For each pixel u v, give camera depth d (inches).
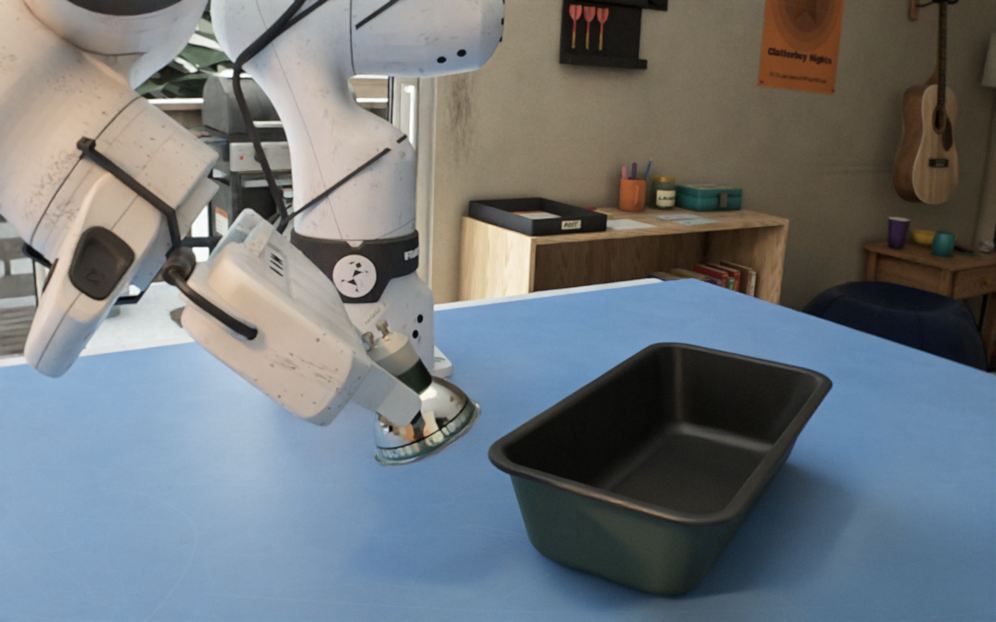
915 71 137.72
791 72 120.45
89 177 14.10
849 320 113.00
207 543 20.88
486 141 95.88
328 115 28.45
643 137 108.22
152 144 14.74
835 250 136.47
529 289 87.37
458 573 20.36
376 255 29.81
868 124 133.62
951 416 31.37
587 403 24.46
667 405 29.02
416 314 31.75
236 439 26.85
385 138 29.41
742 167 119.56
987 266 132.59
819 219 132.16
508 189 99.09
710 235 117.83
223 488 23.69
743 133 118.03
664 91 108.26
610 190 107.40
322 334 13.54
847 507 24.22
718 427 28.54
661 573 18.99
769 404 27.70
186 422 27.84
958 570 20.91
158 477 24.02
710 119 113.88
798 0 117.78
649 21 104.17
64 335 13.40
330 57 28.23
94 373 31.57
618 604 19.39
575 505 19.47
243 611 18.32
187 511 22.31
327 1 27.41
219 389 30.81
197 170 15.13
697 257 118.58
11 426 26.51
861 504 24.41
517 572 20.52
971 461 27.45
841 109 128.86
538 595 19.63
